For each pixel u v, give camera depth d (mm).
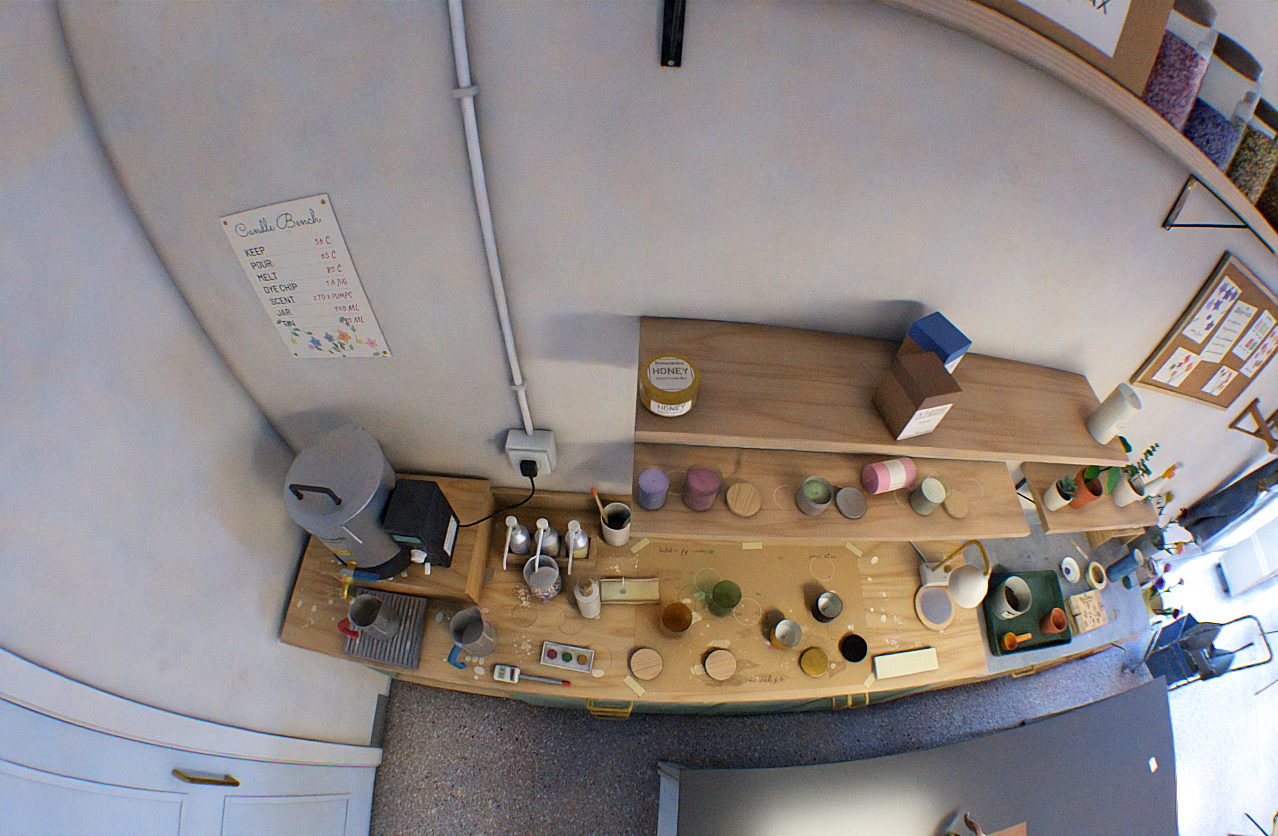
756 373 713
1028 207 525
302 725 1101
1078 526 952
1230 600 1786
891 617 1147
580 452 1118
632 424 1024
